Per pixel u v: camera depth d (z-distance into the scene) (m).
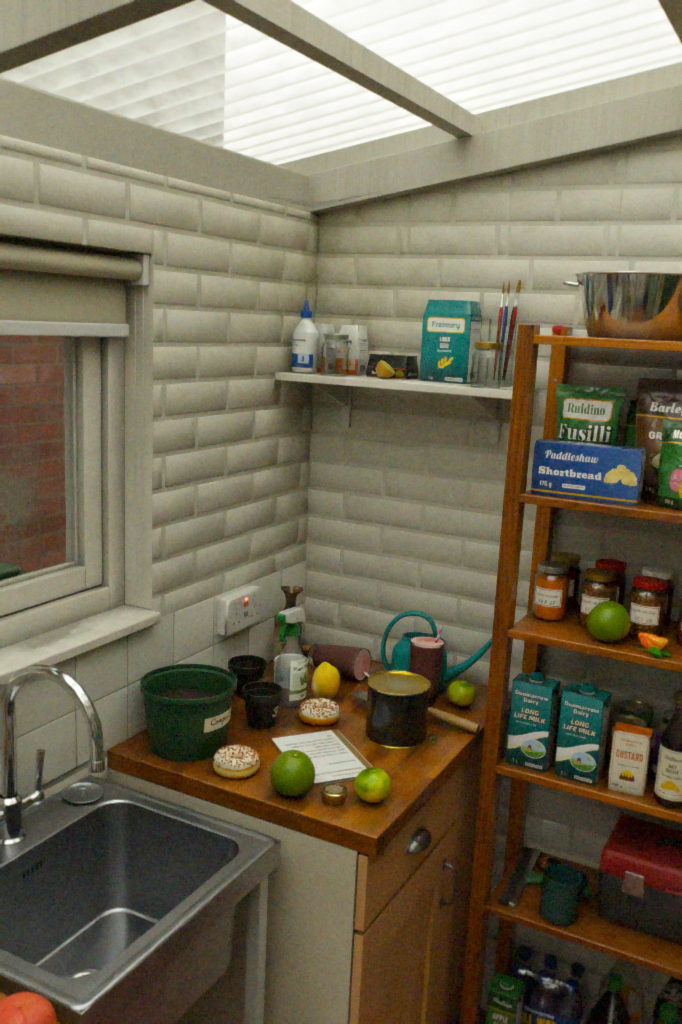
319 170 2.339
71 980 1.289
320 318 2.402
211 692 2.004
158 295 1.852
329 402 2.430
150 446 1.903
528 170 2.096
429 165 2.154
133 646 1.927
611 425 1.925
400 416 2.338
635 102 1.928
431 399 2.295
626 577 2.137
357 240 2.318
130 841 1.779
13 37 1.145
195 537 2.074
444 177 2.142
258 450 2.254
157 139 1.799
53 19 1.112
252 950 1.685
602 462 1.842
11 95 1.484
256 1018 1.709
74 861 1.705
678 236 1.972
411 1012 2.002
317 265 2.380
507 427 2.213
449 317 2.139
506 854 2.335
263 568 2.350
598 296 1.824
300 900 1.729
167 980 1.476
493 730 2.018
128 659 1.919
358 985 1.699
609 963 2.308
